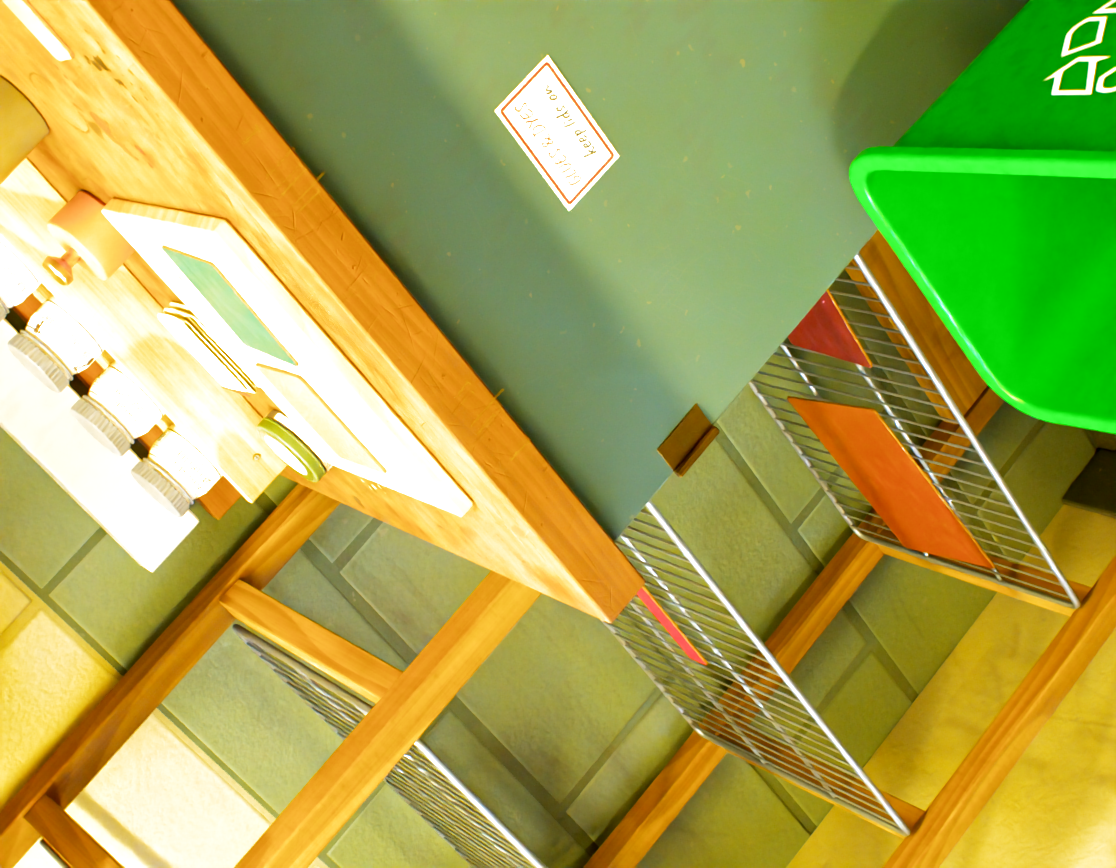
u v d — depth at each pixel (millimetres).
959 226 1613
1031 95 1465
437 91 1394
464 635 1694
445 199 1413
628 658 2344
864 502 2361
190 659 1968
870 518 2487
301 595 2084
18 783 1945
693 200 1536
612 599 1518
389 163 1383
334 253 1333
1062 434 2700
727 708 2181
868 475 2277
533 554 1515
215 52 1296
